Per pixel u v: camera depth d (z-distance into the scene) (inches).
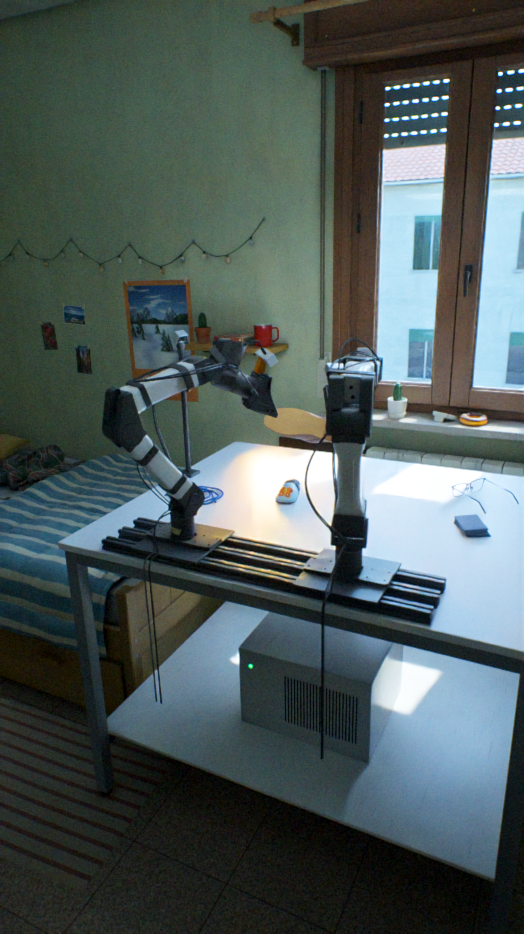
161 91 111.32
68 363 139.46
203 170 112.20
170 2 105.99
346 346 109.58
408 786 68.68
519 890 66.83
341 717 71.55
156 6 107.25
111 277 127.66
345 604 55.05
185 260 119.09
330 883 68.08
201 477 86.88
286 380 117.15
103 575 87.78
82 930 64.02
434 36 87.29
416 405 107.71
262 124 105.21
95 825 75.46
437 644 52.09
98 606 86.56
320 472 87.59
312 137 102.27
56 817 76.66
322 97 98.65
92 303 131.69
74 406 142.43
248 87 104.43
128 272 125.50
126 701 82.72
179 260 119.65
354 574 56.35
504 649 49.16
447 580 58.88
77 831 74.74
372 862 70.26
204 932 63.54
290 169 105.36
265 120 104.80
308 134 102.41
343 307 107.77
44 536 98.98
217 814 76.71
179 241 118.47
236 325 118.37
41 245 133.12
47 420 147.47
